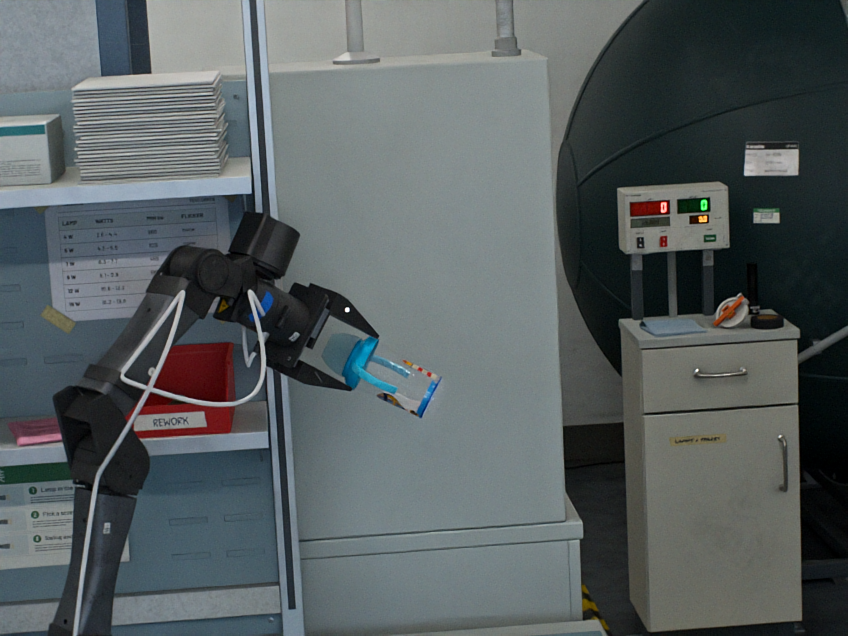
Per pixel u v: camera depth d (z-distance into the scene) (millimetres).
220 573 2826
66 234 2723
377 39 6513
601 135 5416
